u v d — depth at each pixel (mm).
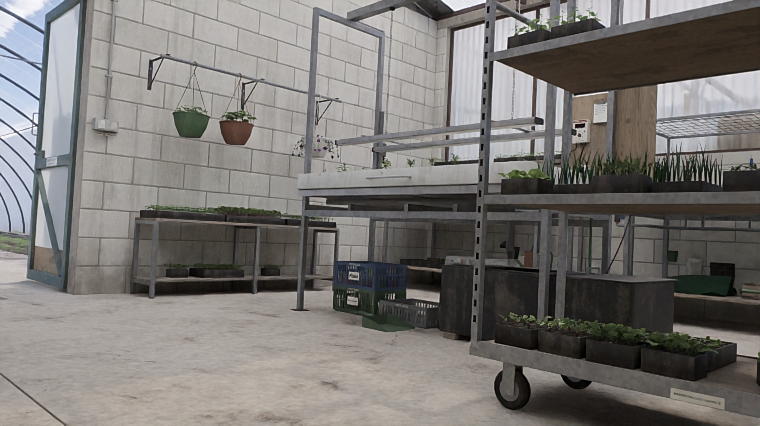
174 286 4635
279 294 4811
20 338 2565
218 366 2234
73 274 4145
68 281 4208
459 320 3066
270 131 5250
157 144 4529
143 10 4448
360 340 2925
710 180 1760
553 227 5651
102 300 3916
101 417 1589
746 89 4665
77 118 4315
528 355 1754
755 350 3220
